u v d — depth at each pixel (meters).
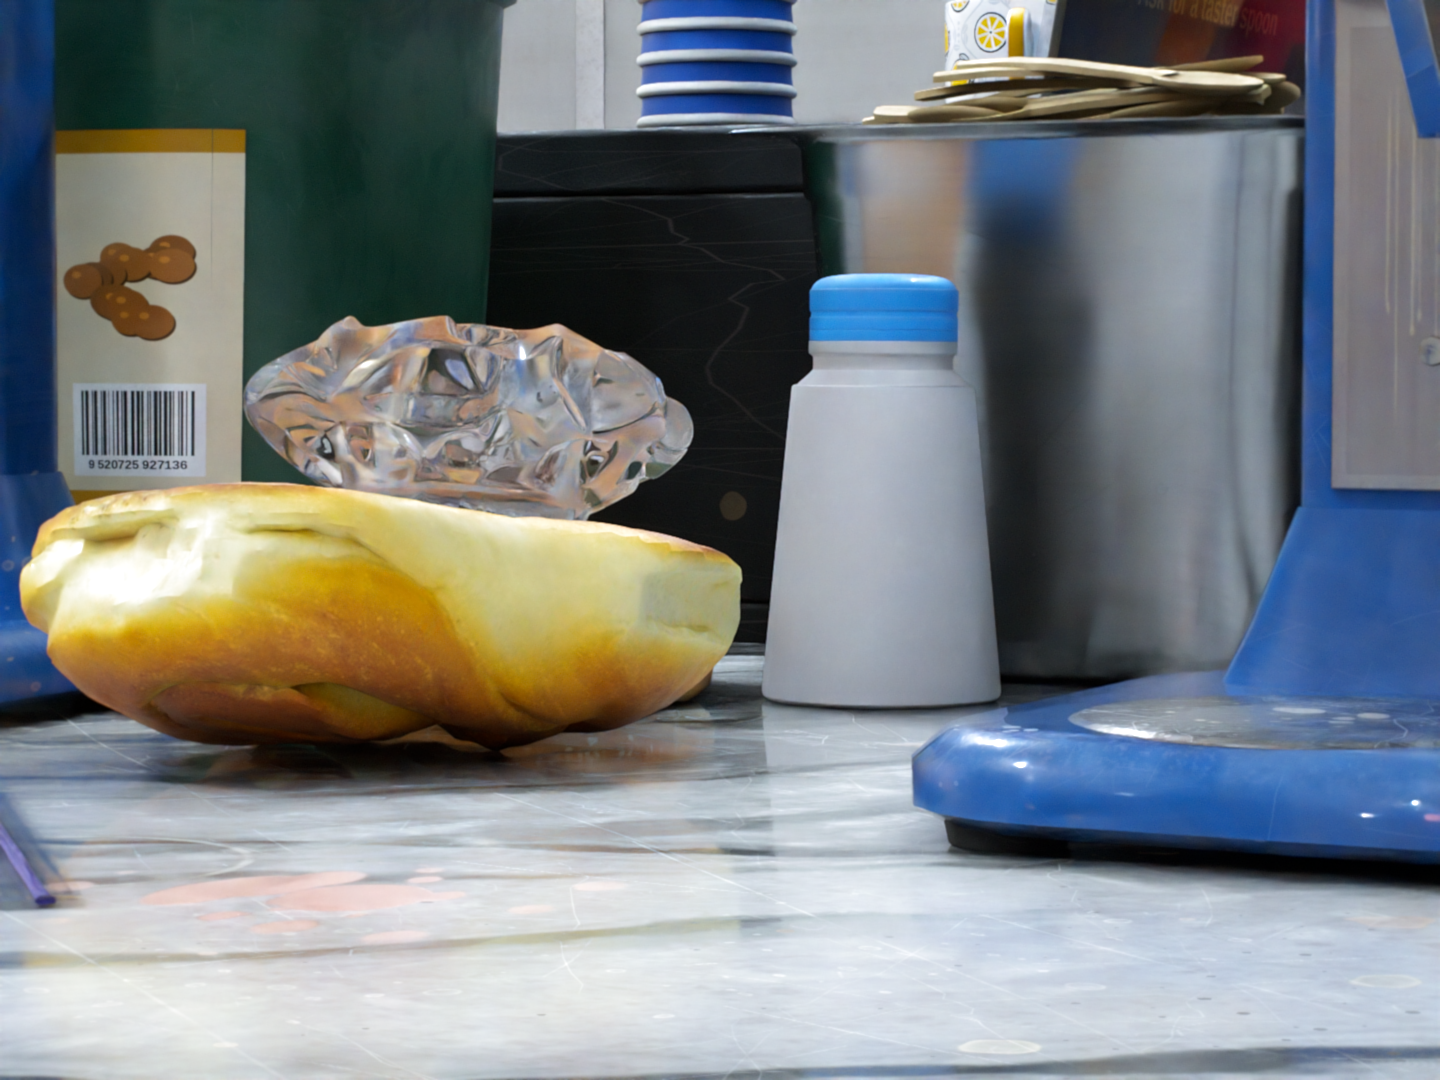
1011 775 0.646
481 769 0.790
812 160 1.008
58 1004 0.503
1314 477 0.750
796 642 0.933
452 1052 0.469
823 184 1.004
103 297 1.010
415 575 0.756
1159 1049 0.472
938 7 3.198
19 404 0.945
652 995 0.511
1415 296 0.736
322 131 1.019
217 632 0.744
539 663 0.773
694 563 0.785
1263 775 0.626
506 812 0.716
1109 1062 0.464
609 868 0.638
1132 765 0.637
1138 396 0.973
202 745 0.837
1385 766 0.618
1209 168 0.957
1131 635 0.981
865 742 0.846
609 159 1.203
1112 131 0.964
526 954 0.546
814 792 0.749
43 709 0.921
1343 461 0.744
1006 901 0.600
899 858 0.651
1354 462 0.743
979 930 0.570
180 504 0.750
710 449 1.192
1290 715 0.678
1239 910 0.591
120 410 1.012
